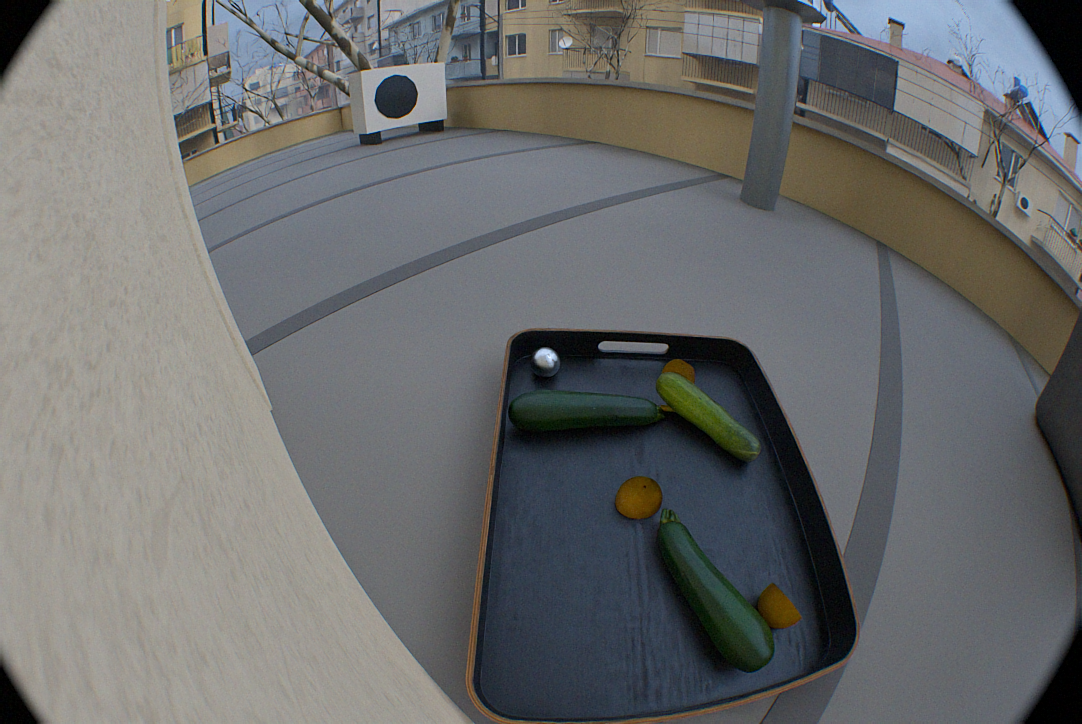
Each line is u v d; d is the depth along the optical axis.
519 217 1.097
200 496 0.099
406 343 0.638
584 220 1.085
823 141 1.349
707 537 0.366
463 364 0.598
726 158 1.844
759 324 0.695
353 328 0.675
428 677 0.257
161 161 0.201
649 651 0.279
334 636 0.141
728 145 1.787
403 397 0.543
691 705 0.231
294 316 0.712
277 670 0.069
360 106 2.558
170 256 0.189
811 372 0.586
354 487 0.427
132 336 0.089
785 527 0.362
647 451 0.459
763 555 0.341
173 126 0.270
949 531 0.300
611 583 0.336
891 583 0.280
